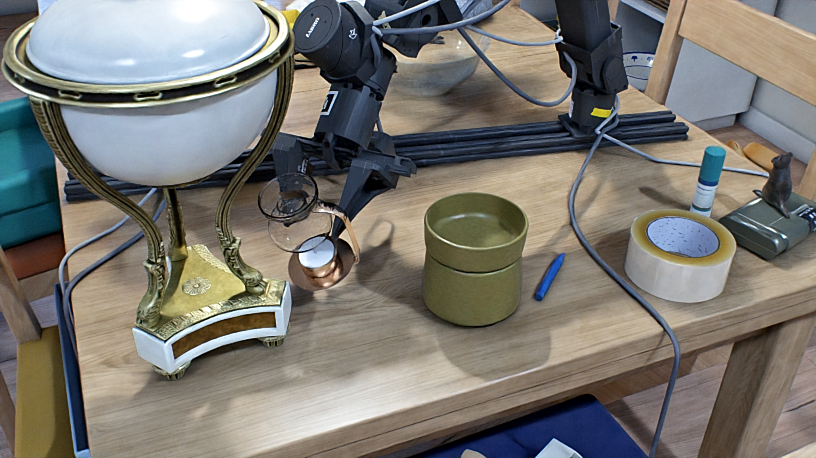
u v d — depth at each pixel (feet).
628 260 2.999
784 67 3.971
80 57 1.847
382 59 2.736
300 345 2.681
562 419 3.622
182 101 1.834
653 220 3.038
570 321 2.797
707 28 4.392
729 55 4.277
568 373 2.679
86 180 2.030
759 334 3.431
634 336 2.737
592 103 3.690
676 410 5.767
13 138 5.151
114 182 3.393
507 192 3.492
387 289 2.931
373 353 2.653
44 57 1.895
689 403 5.824
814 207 3.234
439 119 4.059
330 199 3.428
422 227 3.263
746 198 3.477
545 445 3.497
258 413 2.432
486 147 3.690
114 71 1.839
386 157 2.687
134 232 3.209
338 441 2.412
